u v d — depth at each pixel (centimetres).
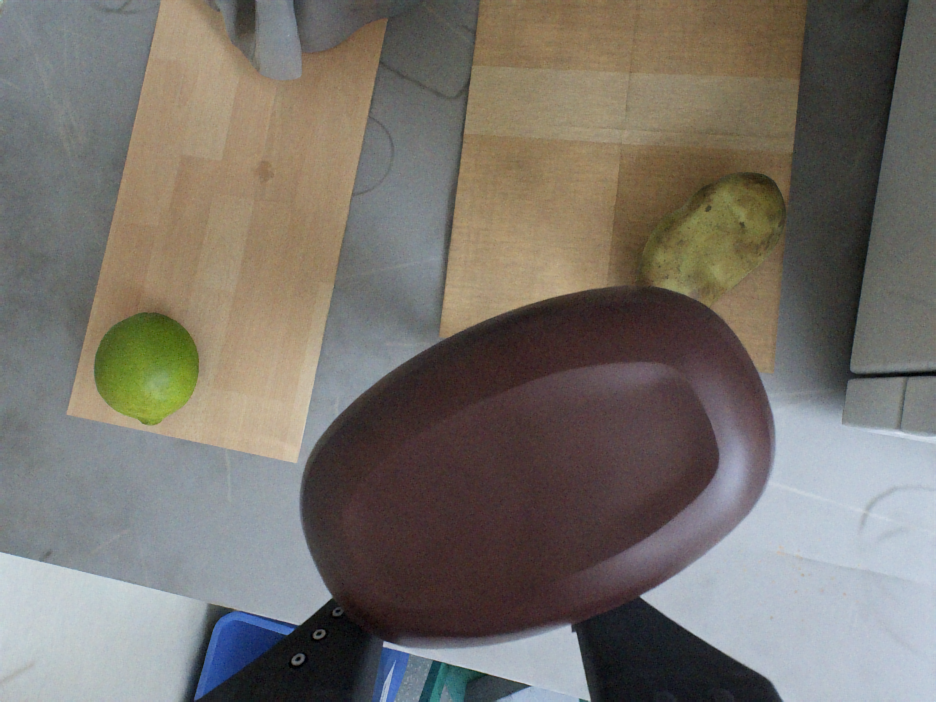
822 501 31.9
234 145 37.6
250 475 35.9
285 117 37.4
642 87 34.6
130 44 39.4
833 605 31.4
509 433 10.6
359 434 11.1
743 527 32.2
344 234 36.4
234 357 36.4
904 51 31.4
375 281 36.0
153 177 38.1
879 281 29.5
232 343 36.5
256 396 36.0
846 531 31.6
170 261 37.4
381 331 35.7
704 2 34.6
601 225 34.1
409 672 122.4
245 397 36.0
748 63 33.9
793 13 33.9
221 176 37.5
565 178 34.6
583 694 32.5
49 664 57.1
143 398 31.6
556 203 34.6
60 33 40.1
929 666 30.6
